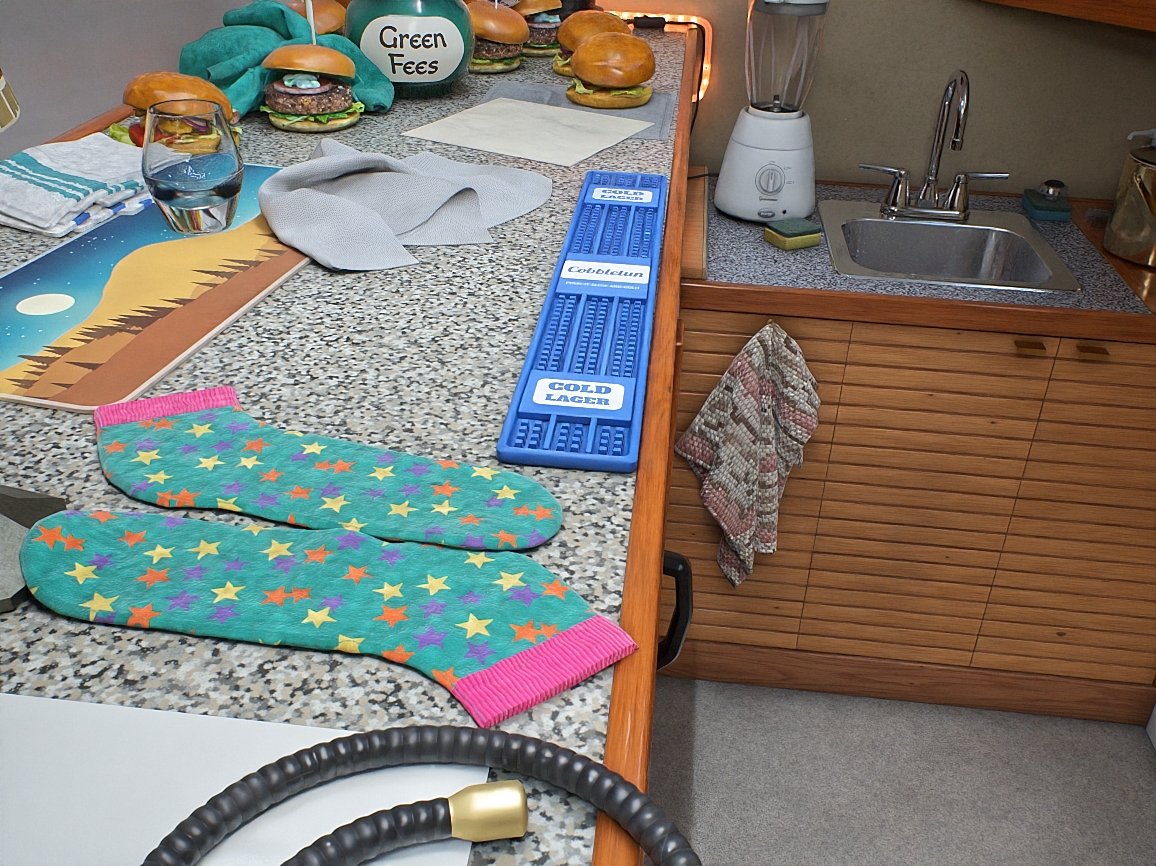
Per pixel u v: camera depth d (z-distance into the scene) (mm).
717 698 2009
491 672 498
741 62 2067
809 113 2099
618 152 1270
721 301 1674
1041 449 1749
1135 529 1801
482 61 1588
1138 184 1765
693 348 1729
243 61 1341
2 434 675
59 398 710
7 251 936
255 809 423
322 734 468
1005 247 1940
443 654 506
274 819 428
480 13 1575
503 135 1310
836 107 2088
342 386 745
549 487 645
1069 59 2003
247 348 791
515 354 798
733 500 1757
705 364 1740
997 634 1932
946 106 1892
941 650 1962
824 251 1812
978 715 1995
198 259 927
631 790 425
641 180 1163
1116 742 1949
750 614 1970
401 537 585
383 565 564
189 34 1989
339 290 889
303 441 668
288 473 637
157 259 923
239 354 782
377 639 515
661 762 1870
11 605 529
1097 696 1966
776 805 1798
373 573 557
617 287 889
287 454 655
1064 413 1714
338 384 748
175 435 669
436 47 1404
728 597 1956
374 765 446
